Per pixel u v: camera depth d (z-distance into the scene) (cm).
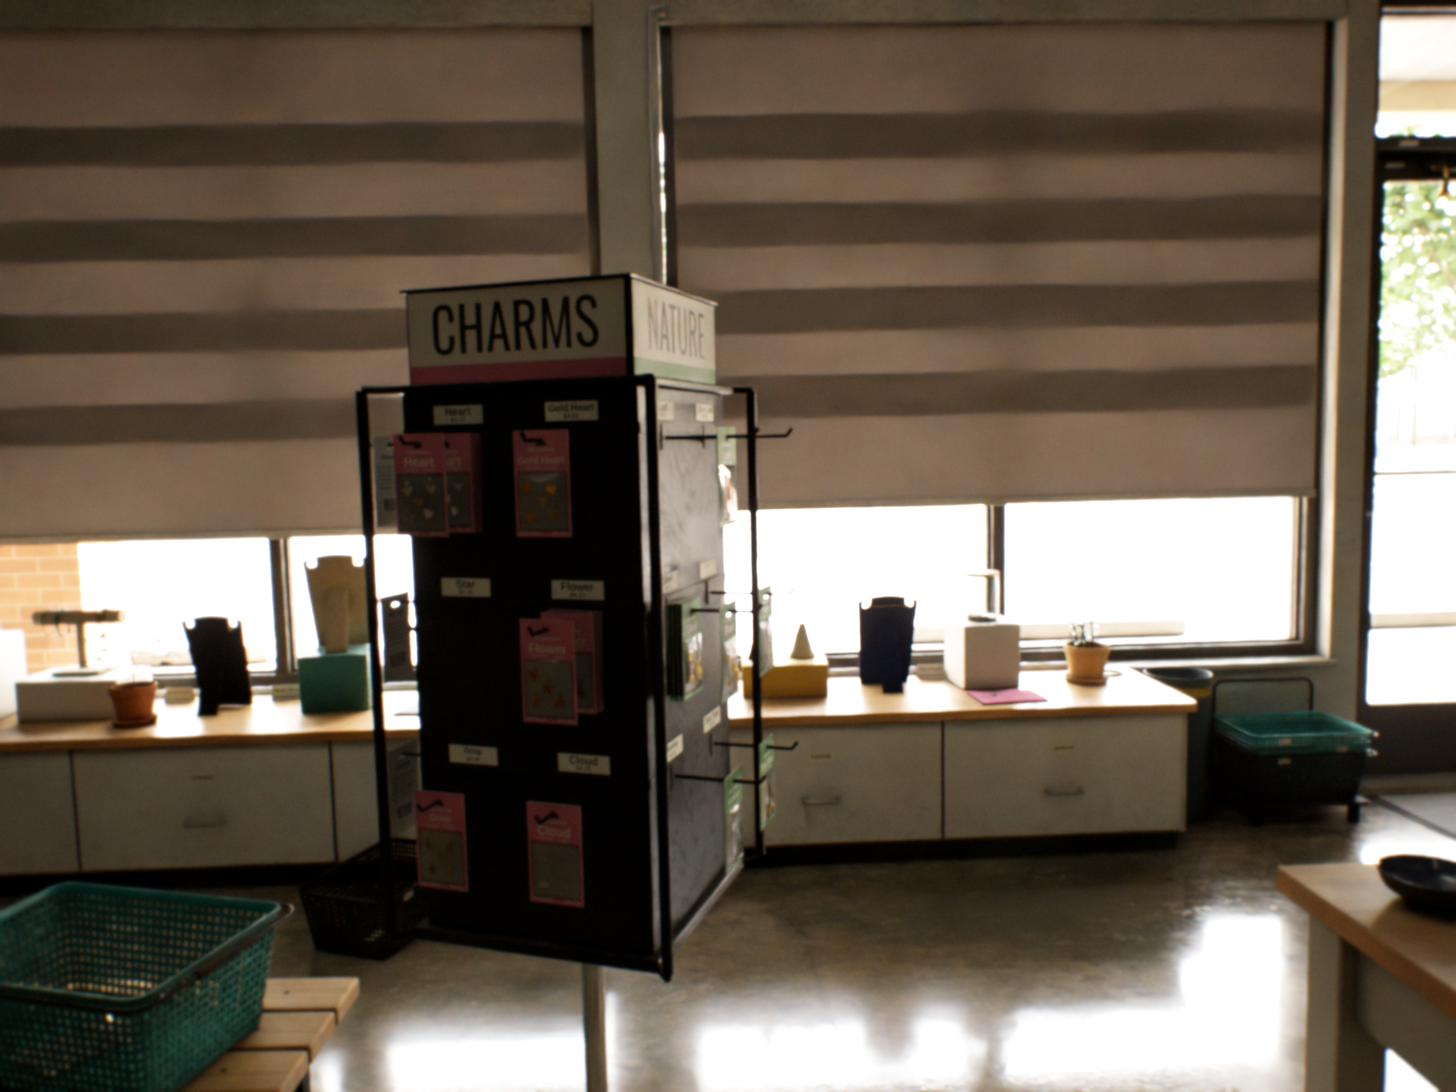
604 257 341.4
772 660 140.0
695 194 345.6
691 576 133.9
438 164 341.5
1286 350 357.9
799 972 249.7
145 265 340.3
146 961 152.7
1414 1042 100.4
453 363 124.3
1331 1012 110.3
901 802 307.2
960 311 352.2
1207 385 357.6
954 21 341.2
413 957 261.4
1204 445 359.4
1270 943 258.6
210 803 298.8
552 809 116.2
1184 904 281.0
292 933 276.0
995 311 352.6
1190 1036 219.6
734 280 348.4
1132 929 267.5
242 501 347.8
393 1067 215.0
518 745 125.7
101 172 337.4
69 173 337.0
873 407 353.6
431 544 126.9
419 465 116.8
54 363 341.7
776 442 353.3
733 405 351.6
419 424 125.8
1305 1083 115.3
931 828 308.2
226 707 327.0
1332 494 358.9
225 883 308.0
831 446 354.2
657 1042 221.8
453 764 128.8
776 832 306.4
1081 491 359.1
